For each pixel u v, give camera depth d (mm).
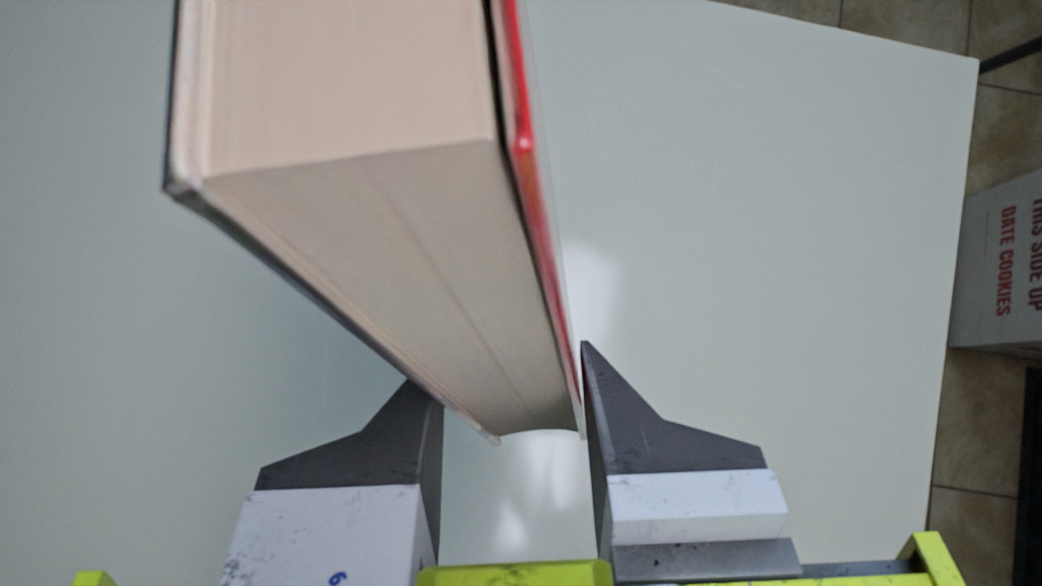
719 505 147
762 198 583
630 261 569
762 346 567
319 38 77
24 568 513
